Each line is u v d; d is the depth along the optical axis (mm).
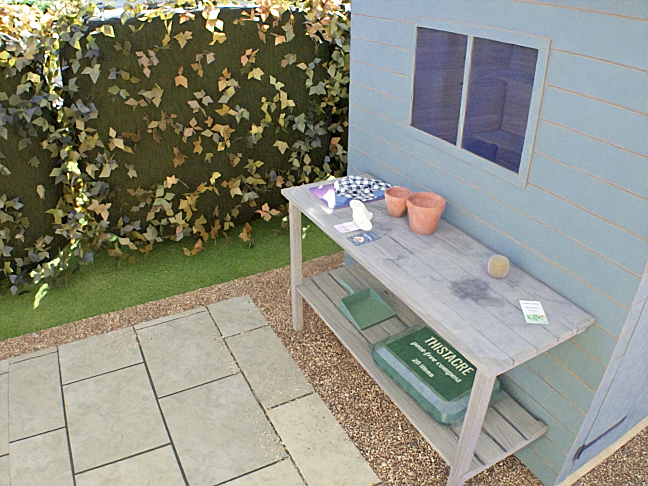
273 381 2581
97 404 2408
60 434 2226
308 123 3542
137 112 3092
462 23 1848
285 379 2595
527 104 3121
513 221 1878
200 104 3241
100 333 2903
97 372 2608
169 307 3145
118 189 3273
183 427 2302
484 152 3413
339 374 2627
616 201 1455
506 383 2104
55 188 3107
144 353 2754
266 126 3528
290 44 3350
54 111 3135
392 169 2542
